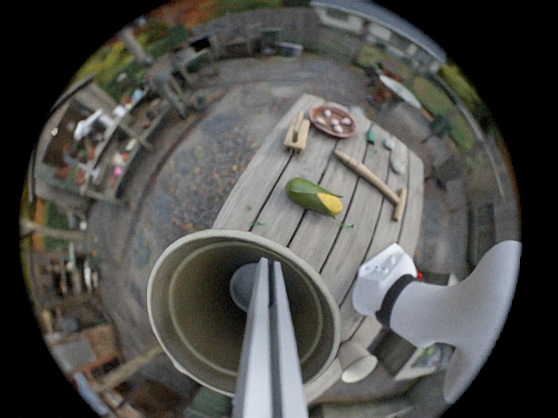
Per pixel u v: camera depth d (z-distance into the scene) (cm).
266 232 34.2
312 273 11.9
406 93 49.8
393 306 16.9
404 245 30.6
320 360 11.8
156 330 12.4
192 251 16.5
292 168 35.4
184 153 133.8
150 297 12.9
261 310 6.3
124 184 143.4
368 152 34.4
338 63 147.8
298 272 16.0
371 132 33.0
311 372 11.4
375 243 31.7
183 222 124.3
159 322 13.4
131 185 139.8
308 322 18.1
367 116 122.9
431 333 6.6
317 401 88.7
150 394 66.2
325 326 13.7
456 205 97.3
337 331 11.0
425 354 48.2
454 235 94.3
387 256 30.1
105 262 132.8
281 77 142.9
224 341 21.0
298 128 27.6
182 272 17.7
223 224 35.2
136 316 118.2
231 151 128.5
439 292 9.1
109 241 135.9
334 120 33.7
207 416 42.4
